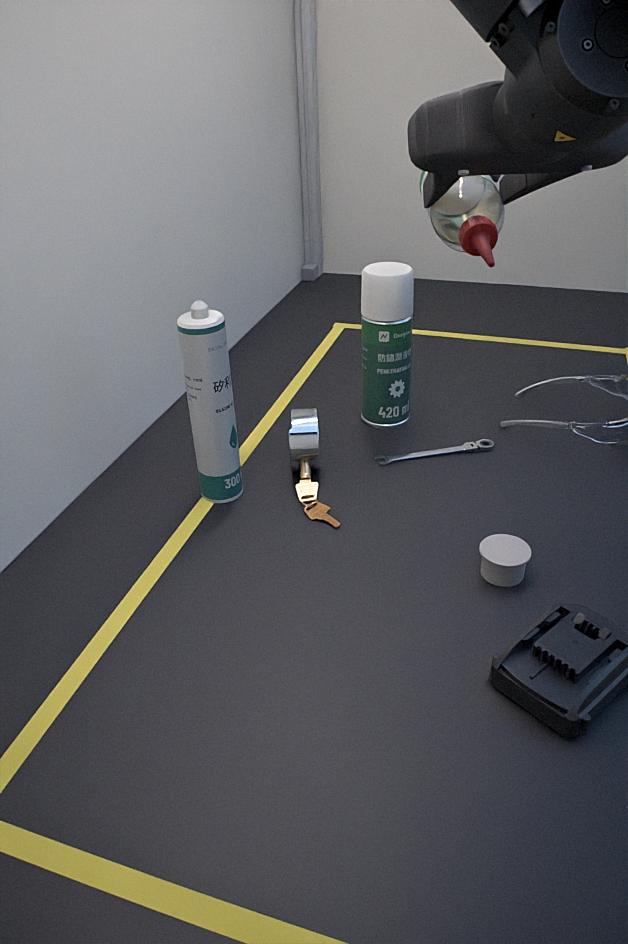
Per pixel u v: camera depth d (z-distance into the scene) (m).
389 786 0.503
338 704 0.566
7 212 0.659
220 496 0.803
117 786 0.511
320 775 0.513
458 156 0.366
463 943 0.413
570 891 0.436
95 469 0.857
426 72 1.251
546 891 0.436
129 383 0.903
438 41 1.220
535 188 0.449
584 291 1.352
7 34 0.625
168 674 0.599
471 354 1.124
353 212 1.423
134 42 0.808
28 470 0.740
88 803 0.500
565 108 0.285
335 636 0.628
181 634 0.638
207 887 0.448
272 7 1.151
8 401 0.697
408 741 0.534
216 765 0.523
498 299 1.331
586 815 0.477
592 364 1.077
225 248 1.113
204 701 0.574
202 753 0.533
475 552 0.717
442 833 0.472
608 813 0.478
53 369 0.757
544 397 0.993
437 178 0.407
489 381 1.041
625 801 0.484
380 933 0.420
